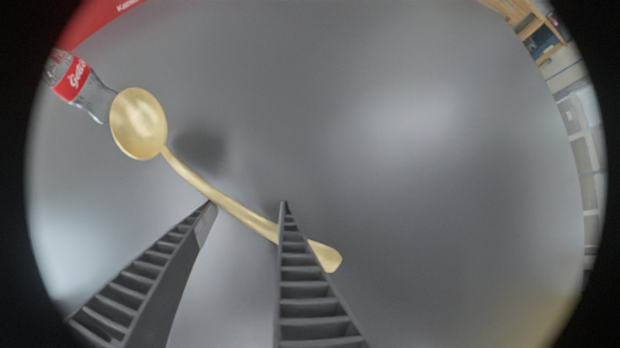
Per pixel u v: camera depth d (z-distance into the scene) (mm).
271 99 208
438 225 202
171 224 171
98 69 190
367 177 203
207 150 190
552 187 257
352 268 183
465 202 212
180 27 220
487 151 234
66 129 163
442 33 280
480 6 388
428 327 176
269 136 200
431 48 262
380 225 195
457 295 187
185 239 83
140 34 212
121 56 200
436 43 268
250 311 164
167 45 211
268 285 172
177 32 217
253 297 167
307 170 197
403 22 268
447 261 195
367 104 220
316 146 203
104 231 153
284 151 198
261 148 196
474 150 230
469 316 182
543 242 224
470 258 199
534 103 304
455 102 242
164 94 196
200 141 190
